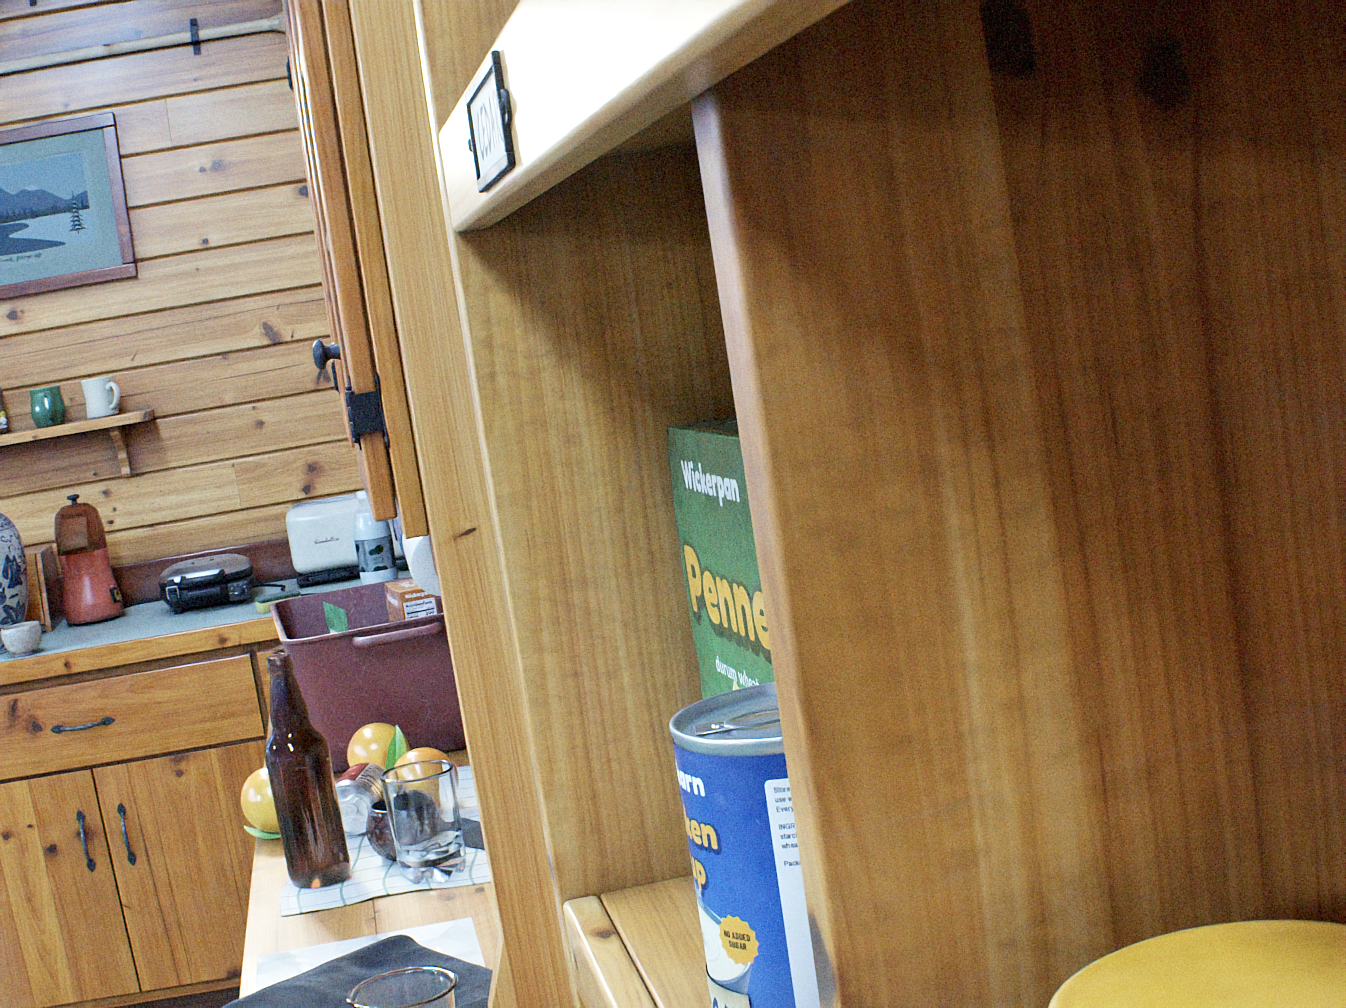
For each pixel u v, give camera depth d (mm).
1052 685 351
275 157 4406
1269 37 349
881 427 340
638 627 751
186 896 3901
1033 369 345
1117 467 350
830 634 341
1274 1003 294
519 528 739
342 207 1377
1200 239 349
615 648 750
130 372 4383
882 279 337
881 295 338
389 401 1369
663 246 740
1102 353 347
